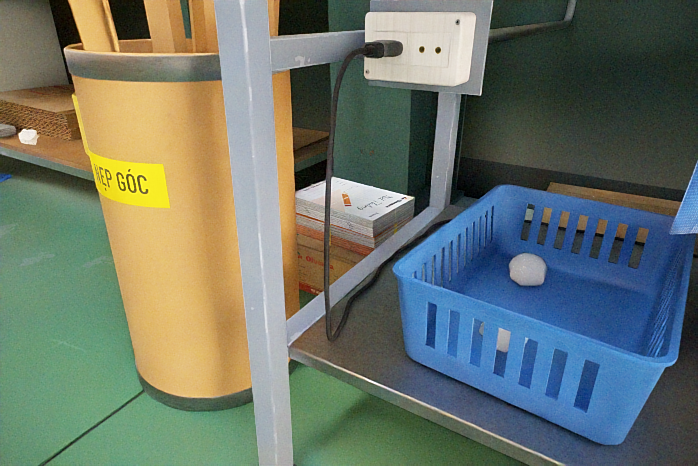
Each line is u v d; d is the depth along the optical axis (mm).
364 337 613
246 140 463
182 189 629
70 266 1227
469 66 549
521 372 552
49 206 1592
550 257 774
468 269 719
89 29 587
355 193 1116
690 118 1284
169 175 620
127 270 712
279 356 586
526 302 683
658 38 1260
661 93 1297
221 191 645
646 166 1374
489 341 487
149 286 700
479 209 717
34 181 1816
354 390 832
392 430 755
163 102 582
